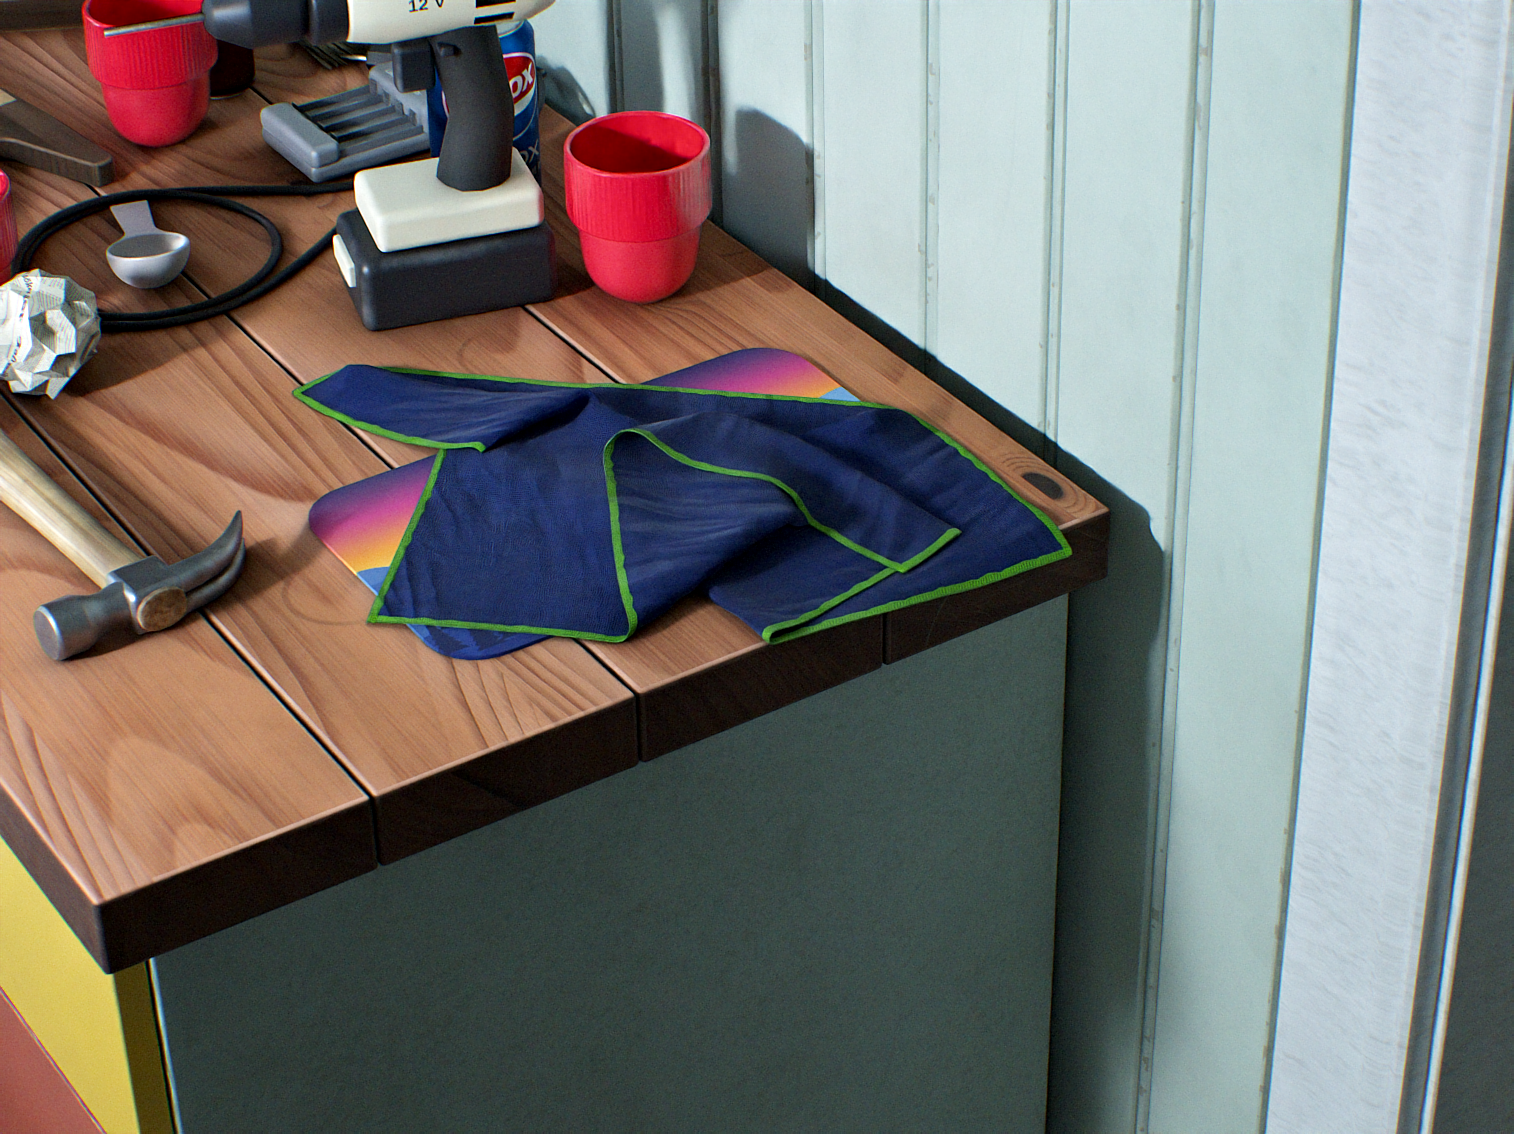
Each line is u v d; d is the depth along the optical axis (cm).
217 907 154.5
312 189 205.2
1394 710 161.8
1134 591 180.4
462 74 186.4
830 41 188.5
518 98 197.9
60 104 216.8
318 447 181.7
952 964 188.3
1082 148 171.4
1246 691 174.4
